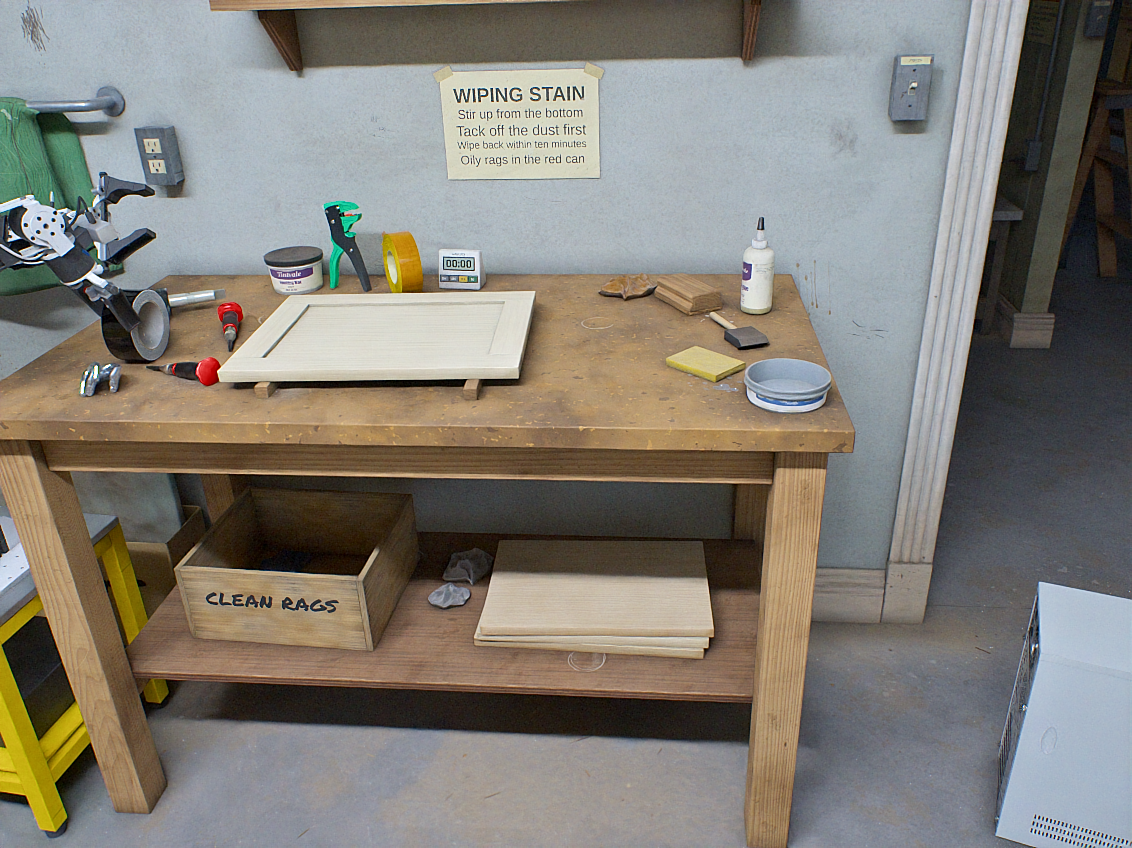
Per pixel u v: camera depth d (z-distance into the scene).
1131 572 2.322
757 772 1.553
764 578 1.420
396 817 1.716
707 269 1.857
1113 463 2.814
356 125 1.792
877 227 1.791
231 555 1.864
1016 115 3.684
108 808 1.754
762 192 1.780
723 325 1.562
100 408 1.353
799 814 1.696
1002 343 3.700
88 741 1.757
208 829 1.704
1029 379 3.383
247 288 1.850
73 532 1.498
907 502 2.034
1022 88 3.626
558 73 1.714
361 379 1.368
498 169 1.802
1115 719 1.449
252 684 2.049
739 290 1.749
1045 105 3.388
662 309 1.666
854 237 1.803
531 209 1.835
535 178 1.804
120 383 1.434
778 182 1.769
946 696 1.954
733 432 1.236
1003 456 2.873
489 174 1.808
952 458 2.871
